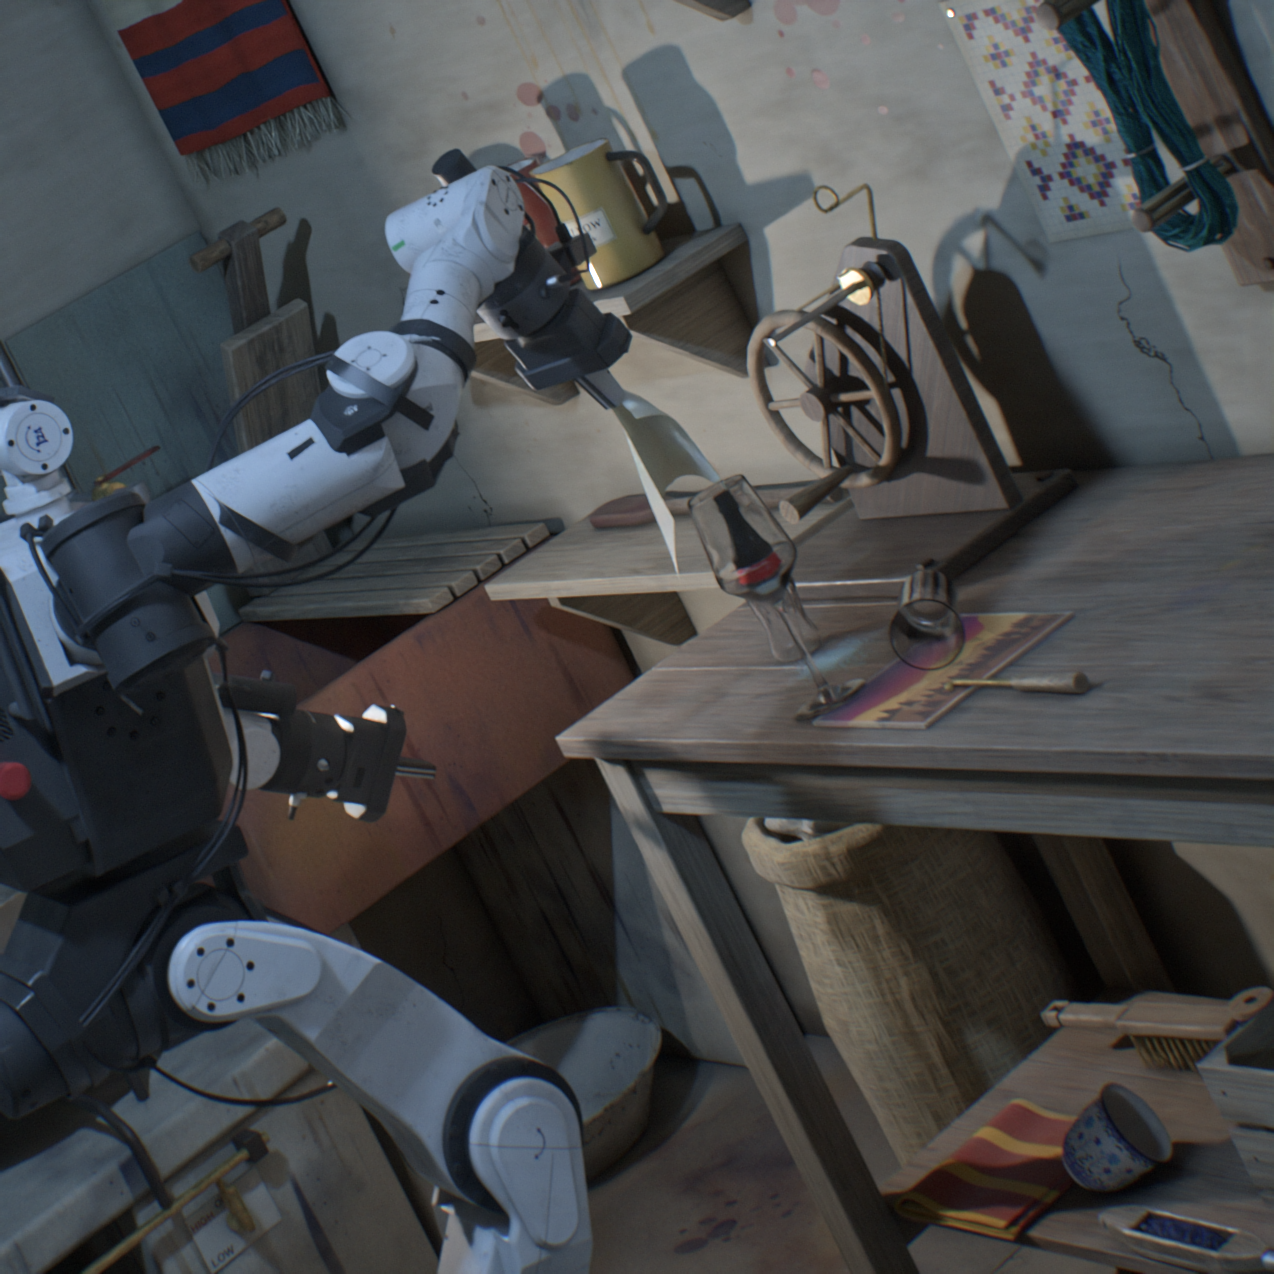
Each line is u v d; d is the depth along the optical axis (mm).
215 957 2928
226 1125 3907
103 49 4642
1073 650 2916
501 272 2950
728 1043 4397
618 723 3324
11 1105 2897
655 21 3627
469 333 2878
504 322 3028
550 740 4213
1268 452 3190
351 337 4492
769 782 3147
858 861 3616
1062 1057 3560
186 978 2916
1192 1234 3051
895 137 3401
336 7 4128
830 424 3480
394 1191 4027
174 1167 3869
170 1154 3867
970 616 3116
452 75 3994
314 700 4058
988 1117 3510
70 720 2850
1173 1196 3191
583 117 3820
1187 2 2963
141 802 2891
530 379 3108
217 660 4567
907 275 3272
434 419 2822
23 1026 2893
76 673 2835
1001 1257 3637
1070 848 3614
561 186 3643
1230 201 2951
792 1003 4400
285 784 3360
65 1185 3833
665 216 3784
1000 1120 3437
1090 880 3623
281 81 4292
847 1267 3460
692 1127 4305
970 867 3664
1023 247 3326
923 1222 3399
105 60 4642
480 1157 3018
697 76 3614
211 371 4663
